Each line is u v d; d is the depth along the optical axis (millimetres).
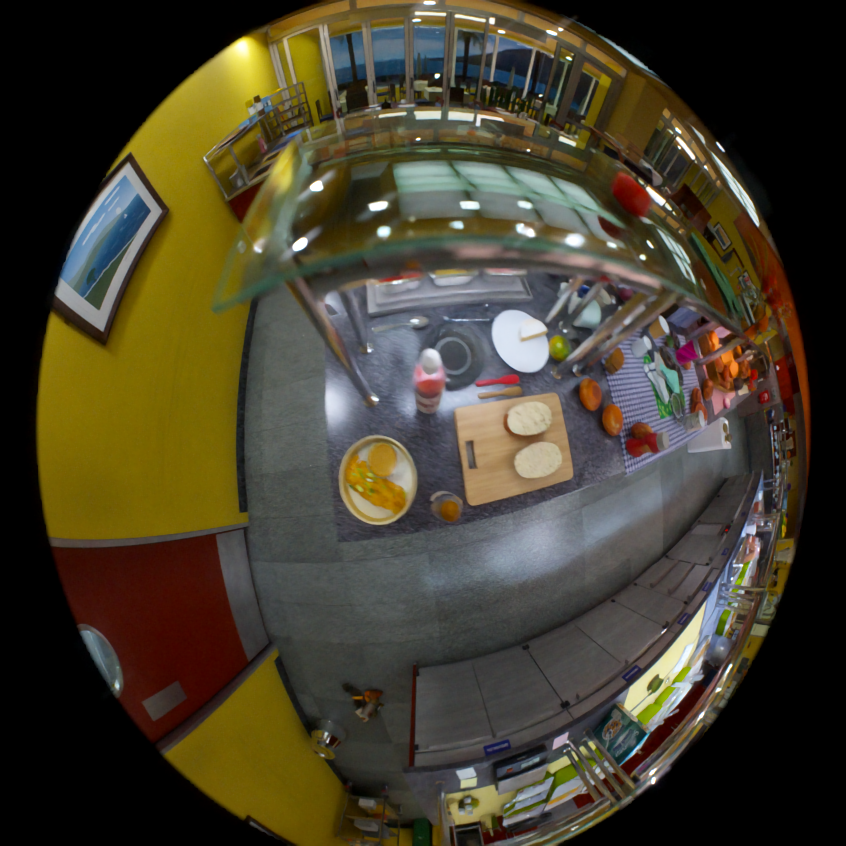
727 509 928
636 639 699
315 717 1094
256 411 1566
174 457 806
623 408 686
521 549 1417
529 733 503
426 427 668
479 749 496
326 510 1453
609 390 698
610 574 1355
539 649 1081
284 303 1738
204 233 871
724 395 732
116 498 352
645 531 1406
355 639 1290
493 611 1339
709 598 448
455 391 687
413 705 852
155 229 403
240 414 1504
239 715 518
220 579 998
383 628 1314
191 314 929
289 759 569
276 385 1602
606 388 699
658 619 703
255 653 1022
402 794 811
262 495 1457
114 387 377
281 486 1473
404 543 1425
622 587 1325
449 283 703
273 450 1516
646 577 1174
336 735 967
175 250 646
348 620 1318
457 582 1380
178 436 854
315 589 1352
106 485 299
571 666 814
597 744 273
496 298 722
